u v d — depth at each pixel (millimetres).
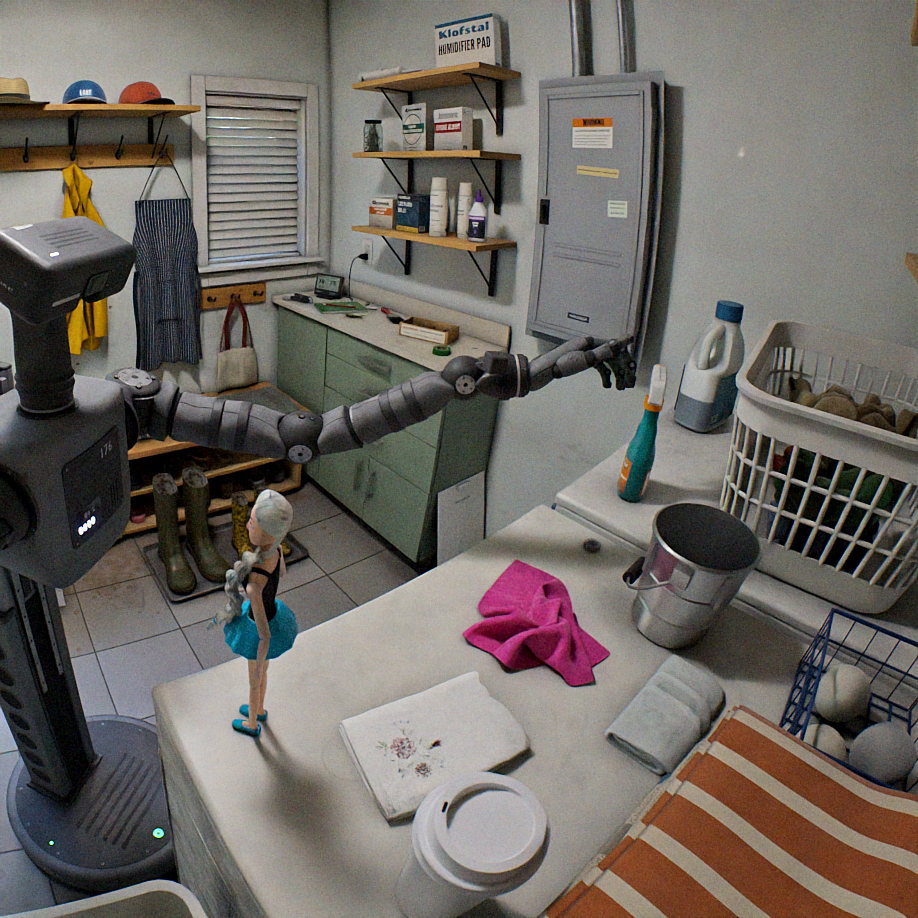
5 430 571
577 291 1347
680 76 1054
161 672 1403
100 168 2153
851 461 337
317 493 2391
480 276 1822
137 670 1409
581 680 396
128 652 1483
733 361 810
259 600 352
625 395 1299
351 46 2343
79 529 596
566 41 1367
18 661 714
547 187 1413
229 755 387
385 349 1844
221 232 2479
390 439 1867
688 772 182
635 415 1266
